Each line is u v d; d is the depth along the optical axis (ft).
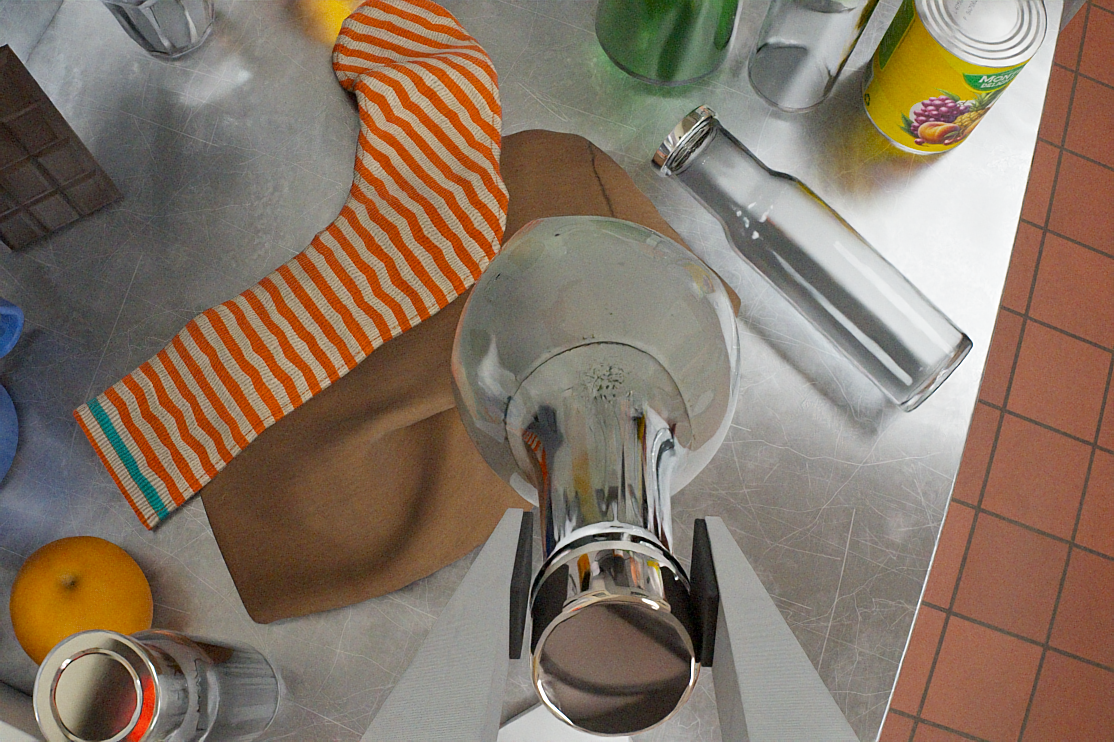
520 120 2.081
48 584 1.603
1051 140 5.450
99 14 2.125
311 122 2.068
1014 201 2.074
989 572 4.817
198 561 1.833
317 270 1.931
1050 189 5.369
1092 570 4.831
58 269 1.970
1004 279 2.027
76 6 2.130
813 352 1.973
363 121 1.972
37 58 2.094
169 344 1.918
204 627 1.802
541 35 2.136
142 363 1.926
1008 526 4.879
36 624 1.589
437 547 1.786
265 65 2.100
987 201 2.071
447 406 1.820
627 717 0.631
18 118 1.616
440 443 1.821
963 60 1.782
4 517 1.839
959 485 4.926
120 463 1.845
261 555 1.825
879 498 1.902
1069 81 5.558
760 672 0.522
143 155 2.039
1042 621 4.760
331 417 1.848
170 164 2.035
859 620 1.841
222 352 1.868
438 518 1.784
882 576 1.864
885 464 1.919
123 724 1.159
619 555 0.655
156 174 2.029
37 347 1.927
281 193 2.025
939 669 4.690
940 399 1.956
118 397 1.879
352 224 1.964
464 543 1.809
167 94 2.077
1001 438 4.995
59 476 1.864
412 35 2.096
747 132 2.091
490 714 0.507
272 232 2.003
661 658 0.619
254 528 1.839
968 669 4.693
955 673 4.686
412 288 1.925
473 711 0.485
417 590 1.834
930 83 1.884
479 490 1.821
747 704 0.494
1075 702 4.659
